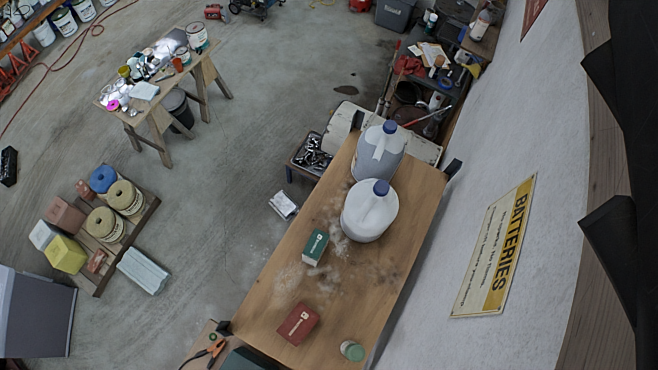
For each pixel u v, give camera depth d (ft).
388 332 3.259
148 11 11.700
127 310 6.808
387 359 2.735
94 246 7.005
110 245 7.073
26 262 6.858
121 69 6.796
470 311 1.735
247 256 7.722
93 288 6.558
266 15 11.203
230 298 7.246
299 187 8.630
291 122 9.516
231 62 10.459
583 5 1.584
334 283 3.219
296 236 3.400
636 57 0.234
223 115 9.456
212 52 10.639
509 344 1.196
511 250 1.639
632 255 0.214
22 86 9.612
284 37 11.195
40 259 6.975
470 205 2.876
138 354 6.390
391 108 8.815
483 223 2.289
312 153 7.835
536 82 2.458
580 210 1.168
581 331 0.708
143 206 7.518
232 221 8.070
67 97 9.439
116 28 11.165
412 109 7.381
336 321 3.055
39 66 10.121
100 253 6.779
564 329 0.914
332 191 3.657
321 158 7.795
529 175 1.880
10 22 8.192
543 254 1.314
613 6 0.315
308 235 3.415
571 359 0.683
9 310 4.251
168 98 8.161
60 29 10.444
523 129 2.349
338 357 2.902
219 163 8.747
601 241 0.234
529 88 2.597
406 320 2.903
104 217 6.584
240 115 9.497
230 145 9.020
